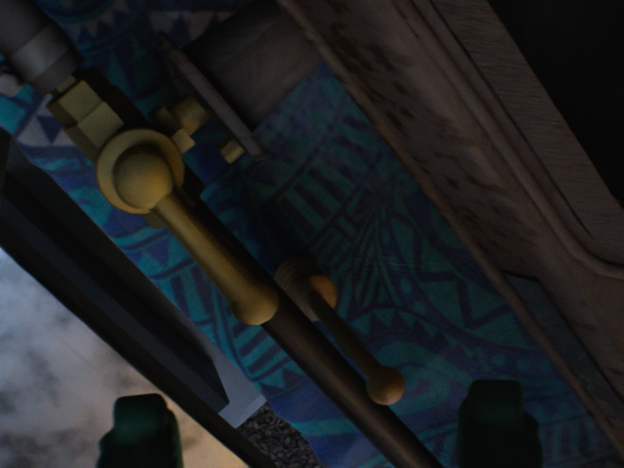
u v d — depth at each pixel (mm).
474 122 265
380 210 394
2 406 505
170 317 1126
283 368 405
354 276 400
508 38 252
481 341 428
